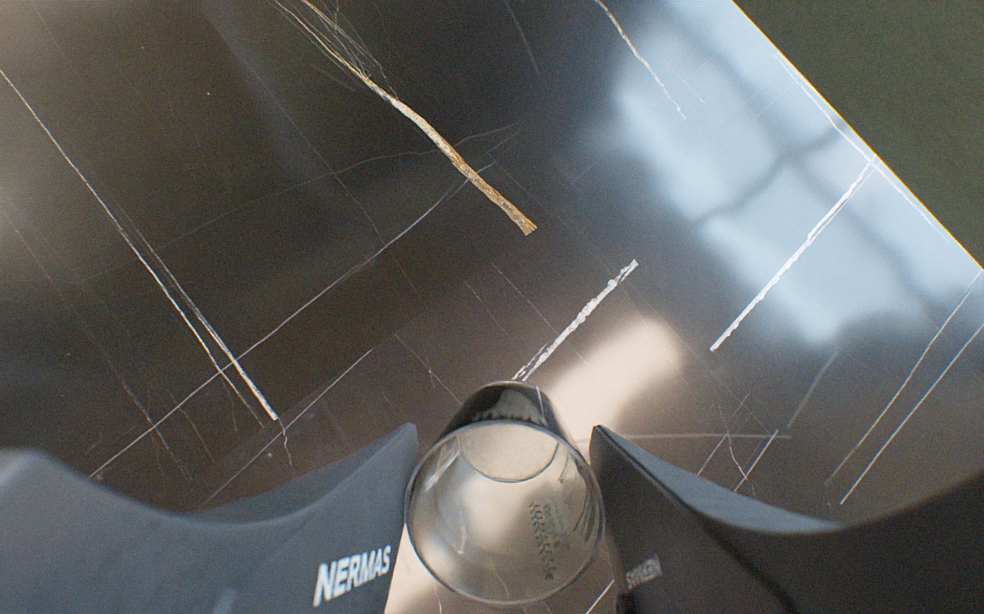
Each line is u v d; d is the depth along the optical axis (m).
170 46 0.444
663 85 0.487
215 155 0.427
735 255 0.456
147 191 0.414
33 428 0.369
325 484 0.084
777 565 0.052
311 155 0.435
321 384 0.396
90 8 0.444
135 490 0.367
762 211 0.469
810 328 0.448
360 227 0.426
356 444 0.389
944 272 0.474
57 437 0.369
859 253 0.469
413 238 0.429
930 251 0.478
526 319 0.424
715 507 0.073
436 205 0.437
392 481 0.114
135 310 0.394
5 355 0.378
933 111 0.929
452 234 0.433
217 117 0.434
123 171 0.416
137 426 0.376
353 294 0.414
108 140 0.420
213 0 0.457
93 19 0.442
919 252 0.476
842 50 0.992
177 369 0.388
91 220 0.405
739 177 0.474
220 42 0.449
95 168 0.414
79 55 0.433
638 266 0.444
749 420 0.425
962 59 0.848
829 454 0.426
